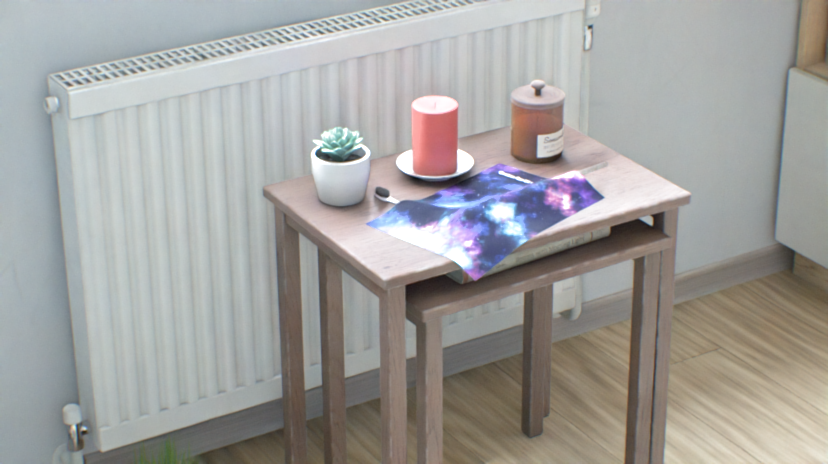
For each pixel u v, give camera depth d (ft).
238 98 9.155
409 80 9.651
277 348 9.869
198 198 9.248
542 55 10.059
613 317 11.507
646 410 9.380
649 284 9.060
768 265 12.067
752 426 10.432
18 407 9.557
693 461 10.117
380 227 8.669
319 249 9.157
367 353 10.177
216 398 9.757
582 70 10.246
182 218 9.243
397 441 8.643
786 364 11.052
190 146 9.124
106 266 9.123
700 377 10.923
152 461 9.298
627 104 10.957
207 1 9.257
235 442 10.322
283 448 10.268
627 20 10.719
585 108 10.460
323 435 10.386
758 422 10.470
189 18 9.240
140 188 9.055
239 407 9.858
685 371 10.987
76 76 8.812
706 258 11.785
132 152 8.958
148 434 9.616
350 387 10.620
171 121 9.007
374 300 10.069
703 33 11.062
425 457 8.708
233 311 9.632
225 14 9.337
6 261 9.211
